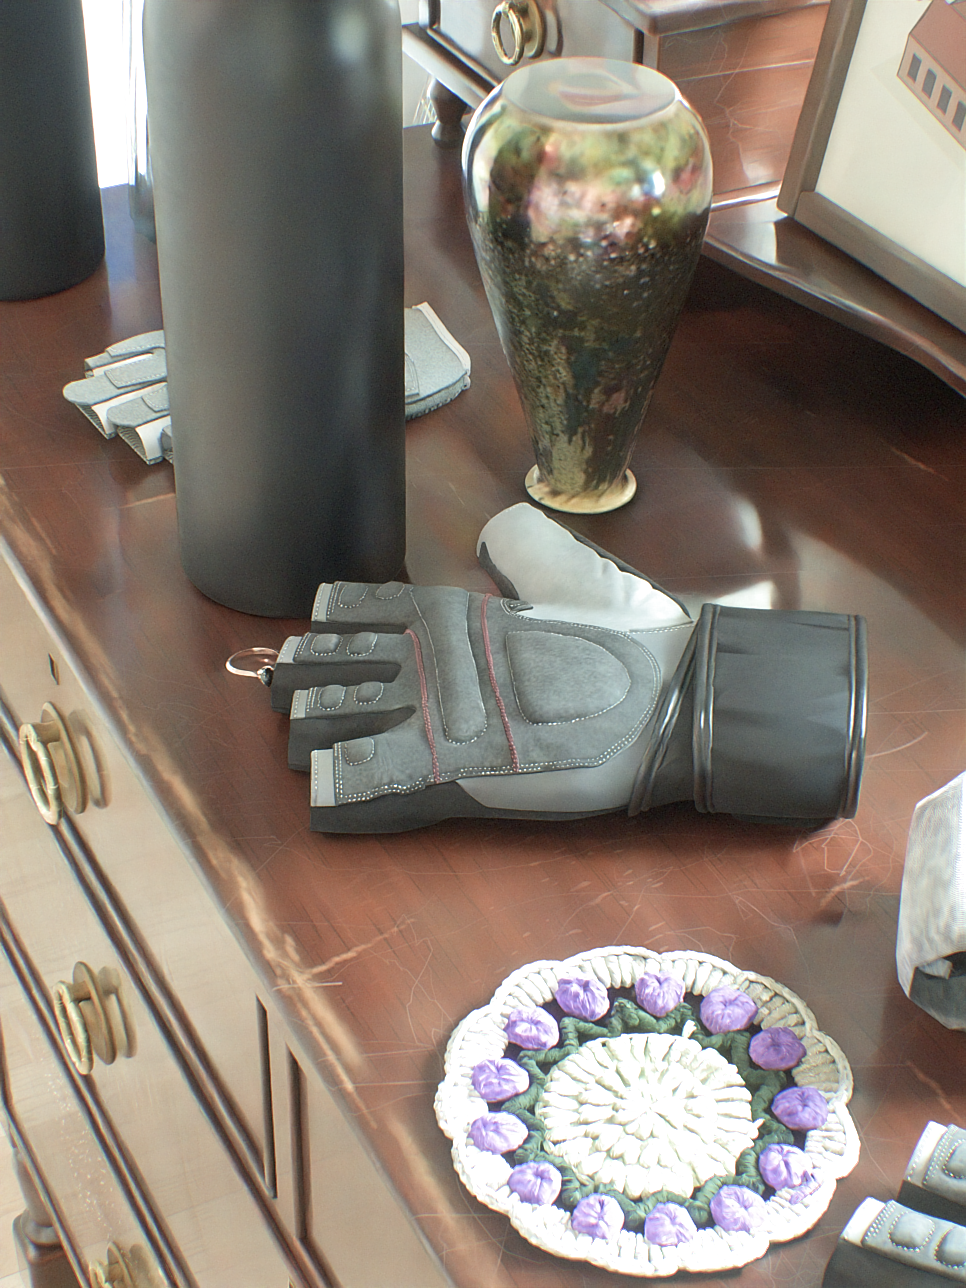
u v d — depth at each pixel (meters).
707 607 0.794
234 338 0.798
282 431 0.817
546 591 0.821
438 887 0.751
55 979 1.125
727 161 1.014
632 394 0.891
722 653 0.770
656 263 0.846
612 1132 0.663
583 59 0.871
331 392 0.813
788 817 0.777
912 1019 0.706
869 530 0.919
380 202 0.787
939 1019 0.686
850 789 0.751
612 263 0.838
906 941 0.677
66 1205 1.275
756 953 0.728
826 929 0.737
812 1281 0.628
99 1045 1.058
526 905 0.744
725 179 1.019
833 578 0.892
